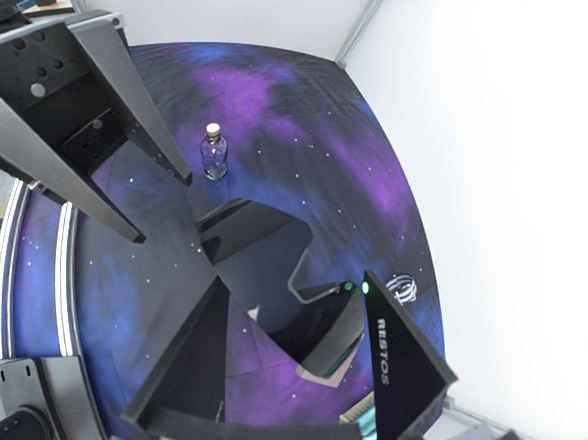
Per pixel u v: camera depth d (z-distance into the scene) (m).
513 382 0.162
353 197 0.354
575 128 0.091
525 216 0.183
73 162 0.054
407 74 0.347
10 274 0.089
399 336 0.055
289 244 0.096
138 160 0.230
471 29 0.167
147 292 0.189
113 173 0.207
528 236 0.179
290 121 0.361
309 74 0.460
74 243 0.153
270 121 0.344
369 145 0.429
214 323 0.070
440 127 0.317
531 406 0.118
